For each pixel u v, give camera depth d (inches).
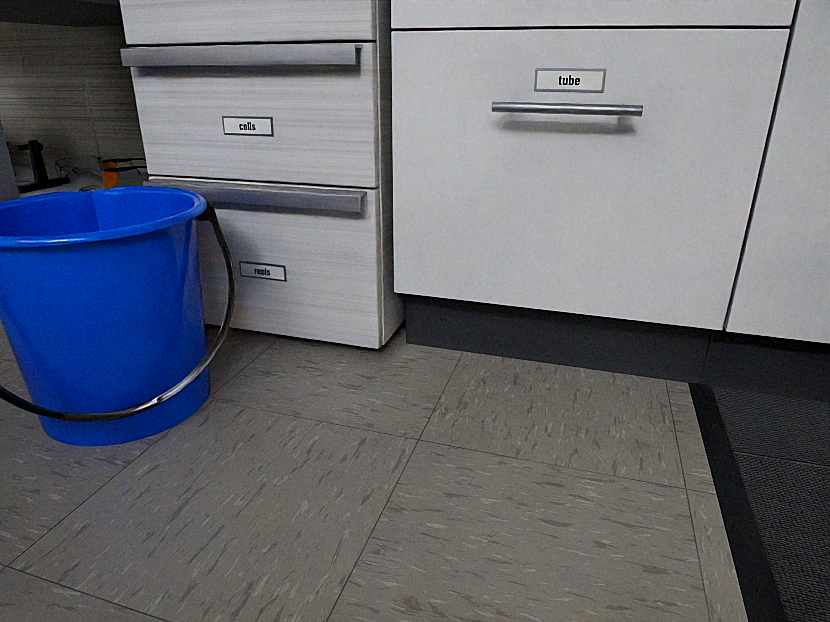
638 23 24.69
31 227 28.91
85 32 55.52
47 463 25.63
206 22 29.72
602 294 29.68
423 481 24.71
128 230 23.12
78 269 23.11
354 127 29.48
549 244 29.53
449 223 30.73
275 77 29.73
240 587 19.55
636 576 20.01
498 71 27.14
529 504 23.40
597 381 32.68
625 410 29.89
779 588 19.46
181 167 33.53
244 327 36.62
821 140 24.26
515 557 20.83
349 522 22.44
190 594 19.26
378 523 22.40
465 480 24.78
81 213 30.78
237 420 28.94
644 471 25.32
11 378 32.70
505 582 19.80
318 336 35.14
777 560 20.60
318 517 22.68
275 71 29.61
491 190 29.38
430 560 20.70
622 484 24.52
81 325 24.10
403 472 25.26
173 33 30.50
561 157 27.75
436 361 34.88
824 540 21.46
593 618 18.46
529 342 34.51
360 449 26.78
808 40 23.09
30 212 28.77
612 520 22.55
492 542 21.50
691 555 20.87
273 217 32.93
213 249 35.06
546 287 30.45
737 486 24.23
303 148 30.77
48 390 25.59
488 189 29.41
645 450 26.73
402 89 28.80
